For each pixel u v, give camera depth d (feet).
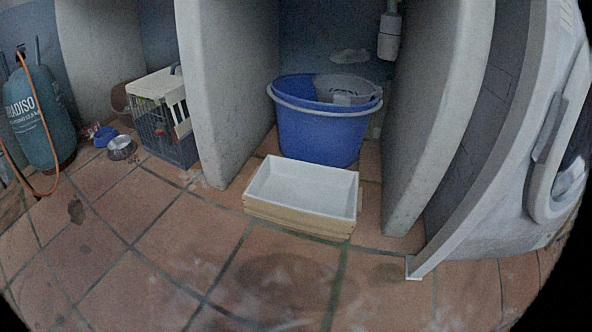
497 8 0.727
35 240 0.998
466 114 0.869
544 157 0.423
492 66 0.854
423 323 0.697
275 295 1.132
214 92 1.662
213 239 1.559
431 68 1.124
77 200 1.668
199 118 1.704
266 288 1.183
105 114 3.395
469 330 0.419
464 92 0.836
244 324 0.926
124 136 2.712
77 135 2.874
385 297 0.993
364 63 2.509
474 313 0.531
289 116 2.189
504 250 0.764
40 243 1.007
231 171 2.136
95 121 3.015
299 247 1.497
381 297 1.002
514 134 0.494
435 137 1.007
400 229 1.380
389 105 2.424
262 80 2.513
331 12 2.407
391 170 1.757
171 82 2.174
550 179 0.375
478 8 0.636
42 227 1.180
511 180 0.642
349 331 0.820
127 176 2.156
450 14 0.816
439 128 0.976
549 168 0.385
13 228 0.929
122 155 2.417
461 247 0.955
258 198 1.680
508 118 0.551
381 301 0.973
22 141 1.477
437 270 1.048
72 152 2.223
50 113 1.802
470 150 1.047
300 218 1.585
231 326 0.905
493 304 0.474
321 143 2.128
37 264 0.786
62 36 2.273
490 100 0.875
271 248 1.498
